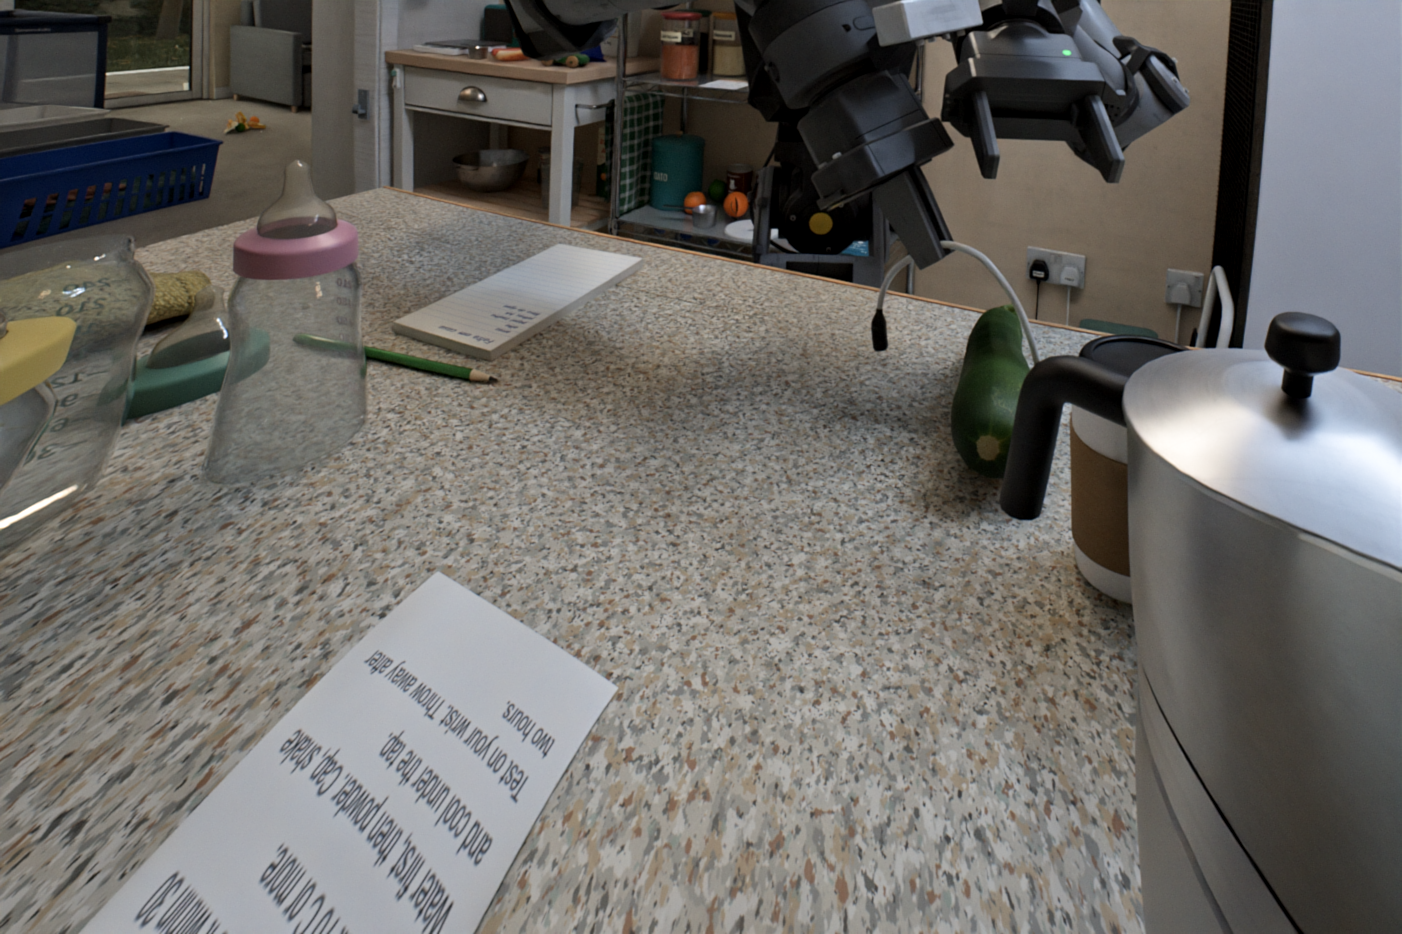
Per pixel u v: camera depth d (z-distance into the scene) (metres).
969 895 0.233
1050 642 0.293
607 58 2.267
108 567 0.345
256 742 0.275
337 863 0.247
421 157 2.348
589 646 0.283
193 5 5.503
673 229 1.952
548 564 0.321
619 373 0.496
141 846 0.266
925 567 0.333
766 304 0.614
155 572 0.336
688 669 0.275
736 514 0.365
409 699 0.272
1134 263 1.875
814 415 0.460
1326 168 1.231
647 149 2.196
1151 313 1.860
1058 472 0.408
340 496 0.356
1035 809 0.247
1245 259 1.352
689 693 0.267
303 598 0.311
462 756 0.257
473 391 0.459
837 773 0.248
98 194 3.040
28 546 0.366
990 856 0.238
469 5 2.497
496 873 0.237
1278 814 0.173
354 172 2.241
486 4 2.563
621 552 0.332
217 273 0.595
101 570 0.345
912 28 0.452
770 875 0.232
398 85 2.178
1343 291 1.219
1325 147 1.232
